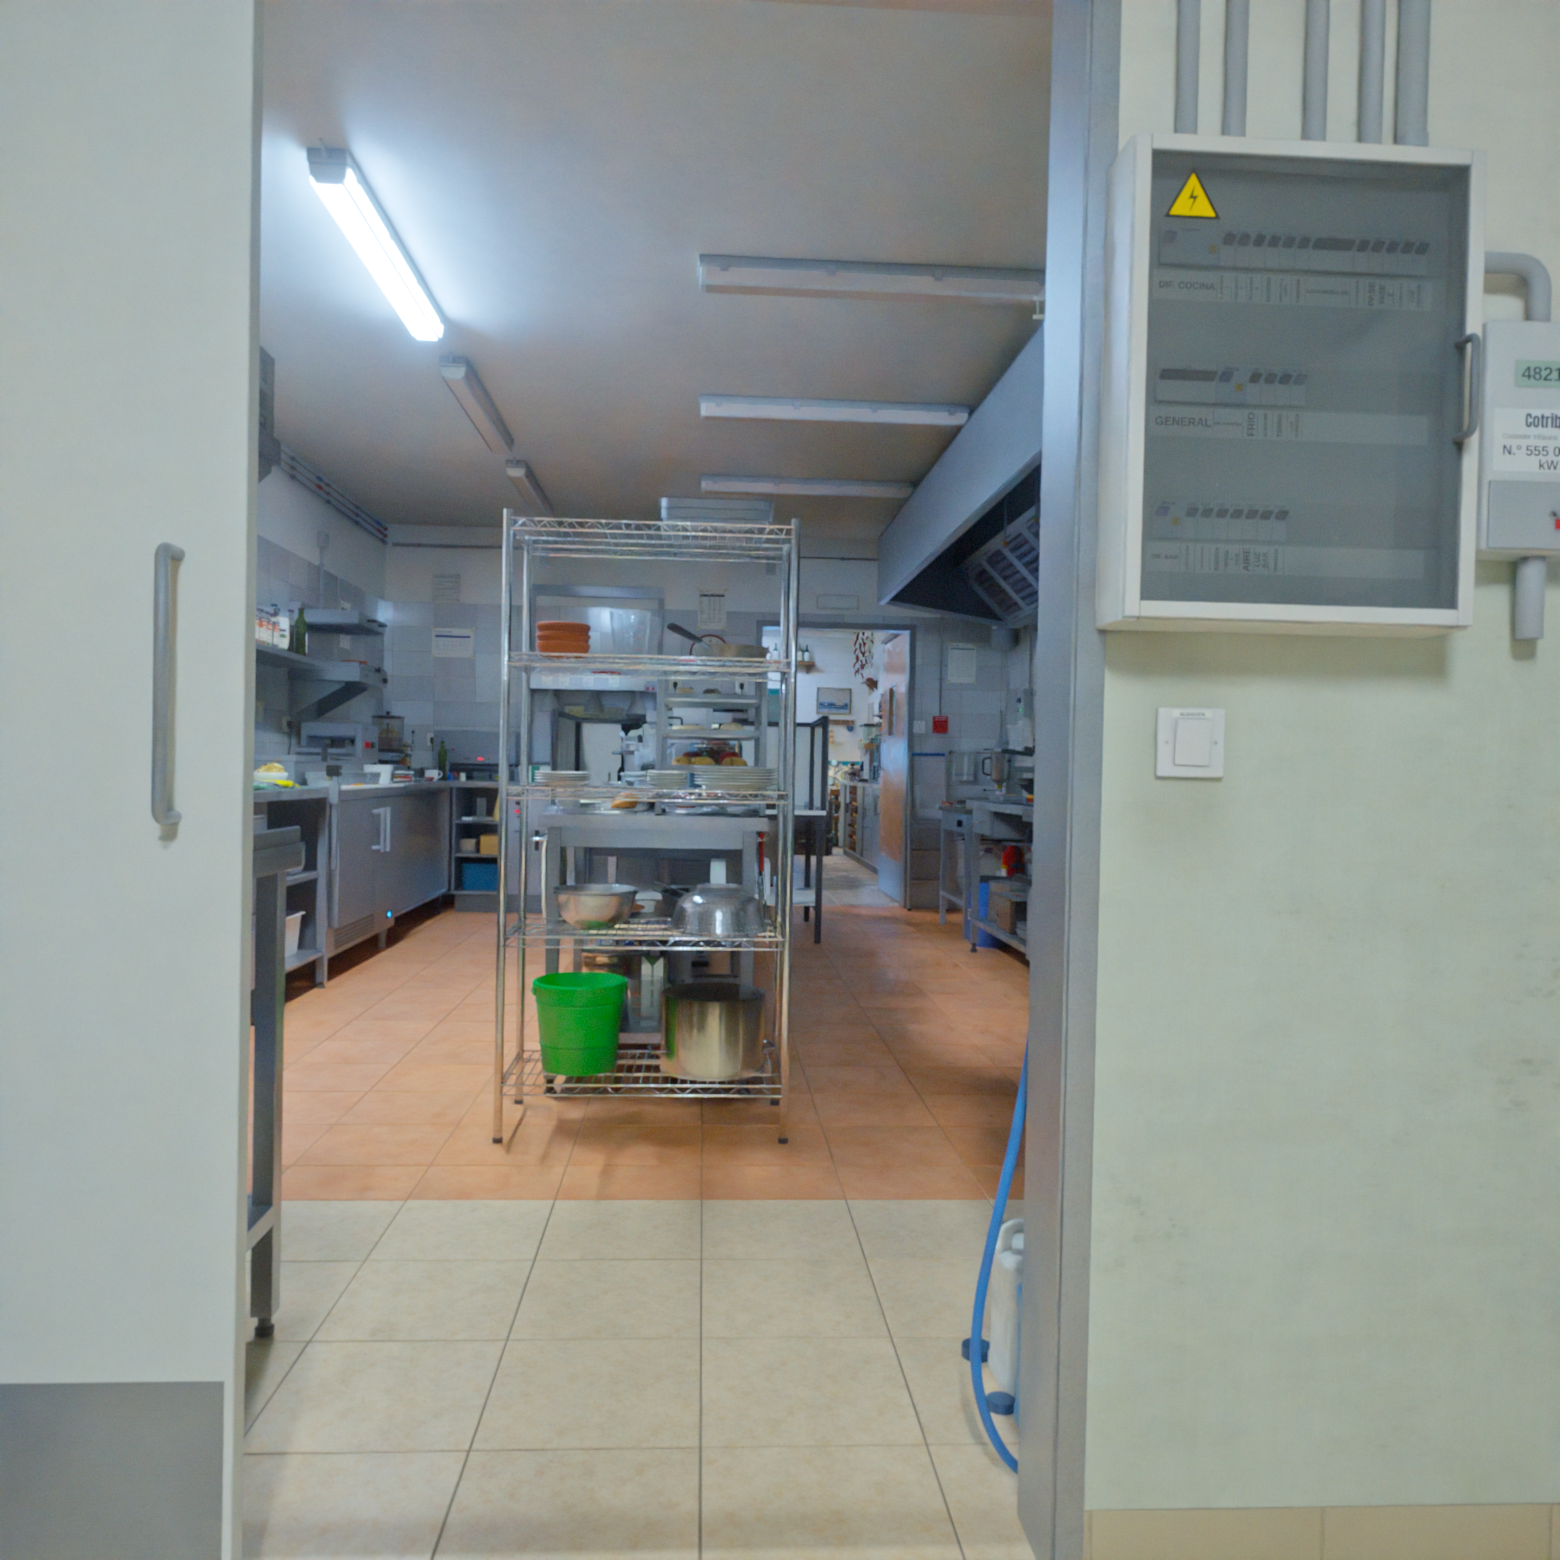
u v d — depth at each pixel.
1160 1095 1.490
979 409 5.157
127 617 1.357
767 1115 3.513
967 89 3.017
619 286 4.297
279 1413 1.858
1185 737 1.468
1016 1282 1.940
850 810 13.775
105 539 1.354
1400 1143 1.510
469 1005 5.022
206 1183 1.372
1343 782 1.498
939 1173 3.035
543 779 3.310
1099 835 1.472
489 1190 2.847
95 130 1.346
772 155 3.360
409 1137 3.238
